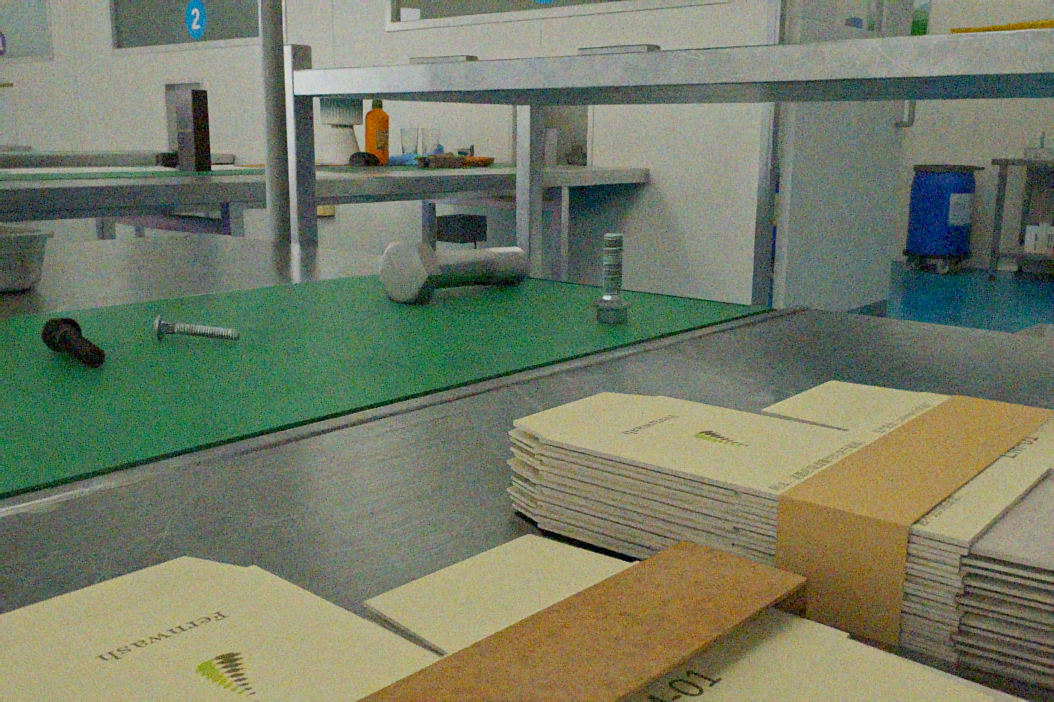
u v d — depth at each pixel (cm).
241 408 41.1
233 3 644.4
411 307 65.2
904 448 27.8
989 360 52.1
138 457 34.9
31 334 55.5
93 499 31.5
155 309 63.6
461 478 33.6
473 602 21.9
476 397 44.0
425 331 57.4
